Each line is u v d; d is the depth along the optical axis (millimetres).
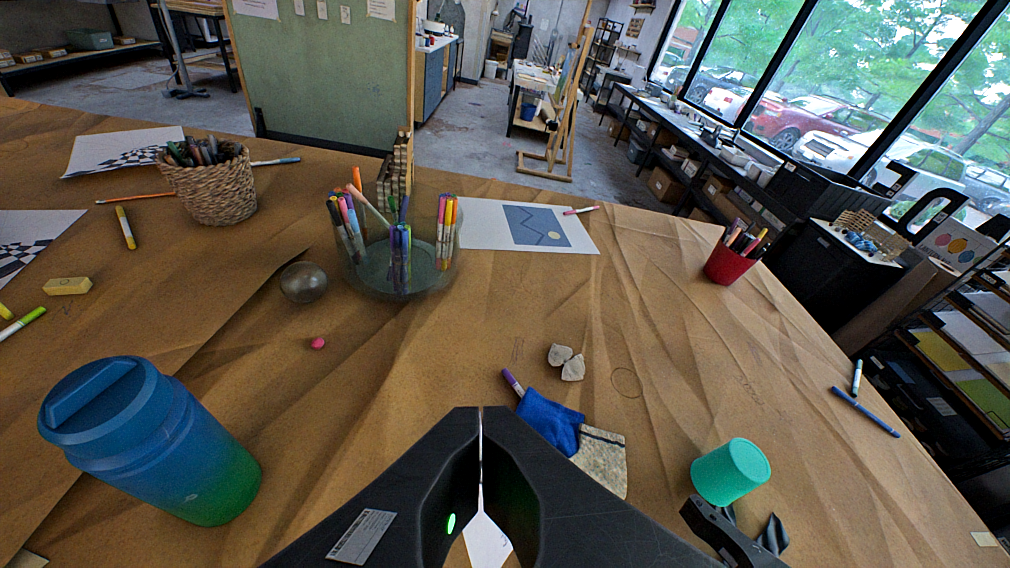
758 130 9456
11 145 731
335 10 2287
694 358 714
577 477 74
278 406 452
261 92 2637
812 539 464
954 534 505
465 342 615
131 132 917
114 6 3748
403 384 524
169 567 299
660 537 56
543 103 5661
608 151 4939
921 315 1426
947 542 492
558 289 793
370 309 623
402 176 852
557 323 705
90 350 433
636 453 520
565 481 72
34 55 2776
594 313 756
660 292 878
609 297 813
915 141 7082
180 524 328
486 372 576
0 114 844
